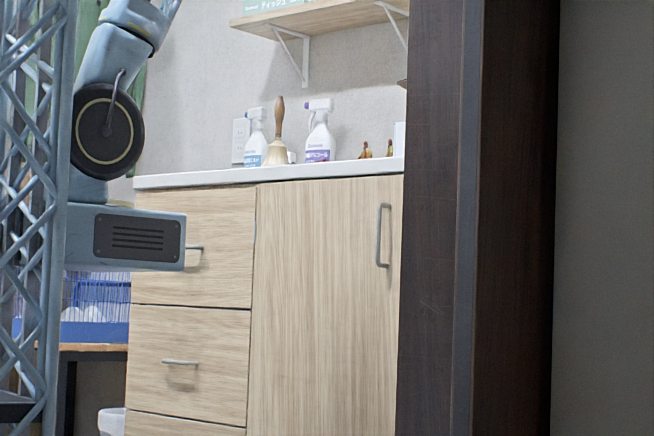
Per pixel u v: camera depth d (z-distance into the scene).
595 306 1.338
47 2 1.654
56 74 1.563
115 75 1.710
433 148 1.454
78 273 3.765
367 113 2.954
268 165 2.568
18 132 1.743
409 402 1.448
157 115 3.564
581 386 1.343
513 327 1.350
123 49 1.717
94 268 1.750
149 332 2.774
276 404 2.451
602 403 1.322
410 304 1.460
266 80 3.230
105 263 1.619
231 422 2.546
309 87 3.109
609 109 1.346
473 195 1.304
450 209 1.428
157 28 1.750
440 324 1.424
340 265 2.354
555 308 1.375
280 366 2.452
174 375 2.695
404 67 2.879
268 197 2.520
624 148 1.329
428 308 1.439
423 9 1.484
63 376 3.025
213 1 3.420
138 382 2.788
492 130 1.323
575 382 1.349
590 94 1.366
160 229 1.667
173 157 3.492
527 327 1.374
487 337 1.307
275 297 2.479
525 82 1.381
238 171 2.588
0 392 1.670
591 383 1.334
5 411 1.501
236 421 2.535
